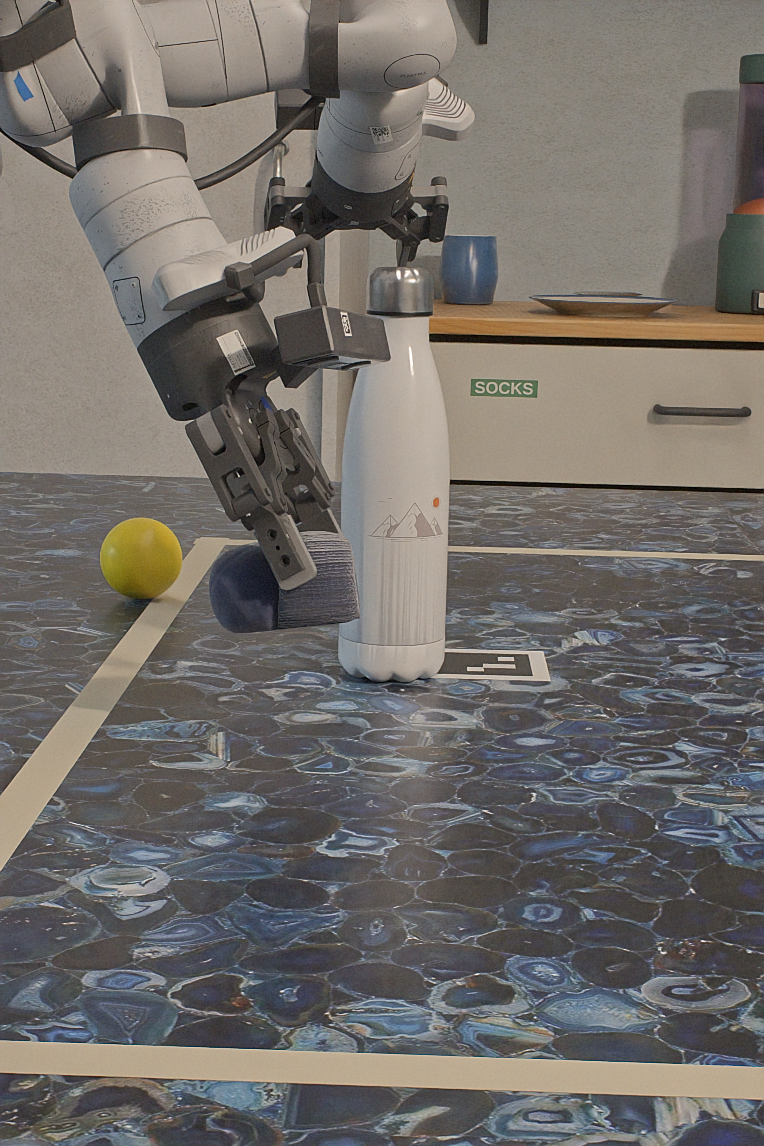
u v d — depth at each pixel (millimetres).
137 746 1106
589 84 2860
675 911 866
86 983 772
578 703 1224
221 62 1242
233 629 1106
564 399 2481
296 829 967
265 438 1093
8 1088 680
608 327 2456
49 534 1790
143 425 2379
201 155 2315
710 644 1399
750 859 937
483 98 2872
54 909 851
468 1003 761
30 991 763
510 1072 700
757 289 2662
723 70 2847
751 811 1012
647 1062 712
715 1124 665
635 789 1046
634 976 791
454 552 1745
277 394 2364
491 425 2492
